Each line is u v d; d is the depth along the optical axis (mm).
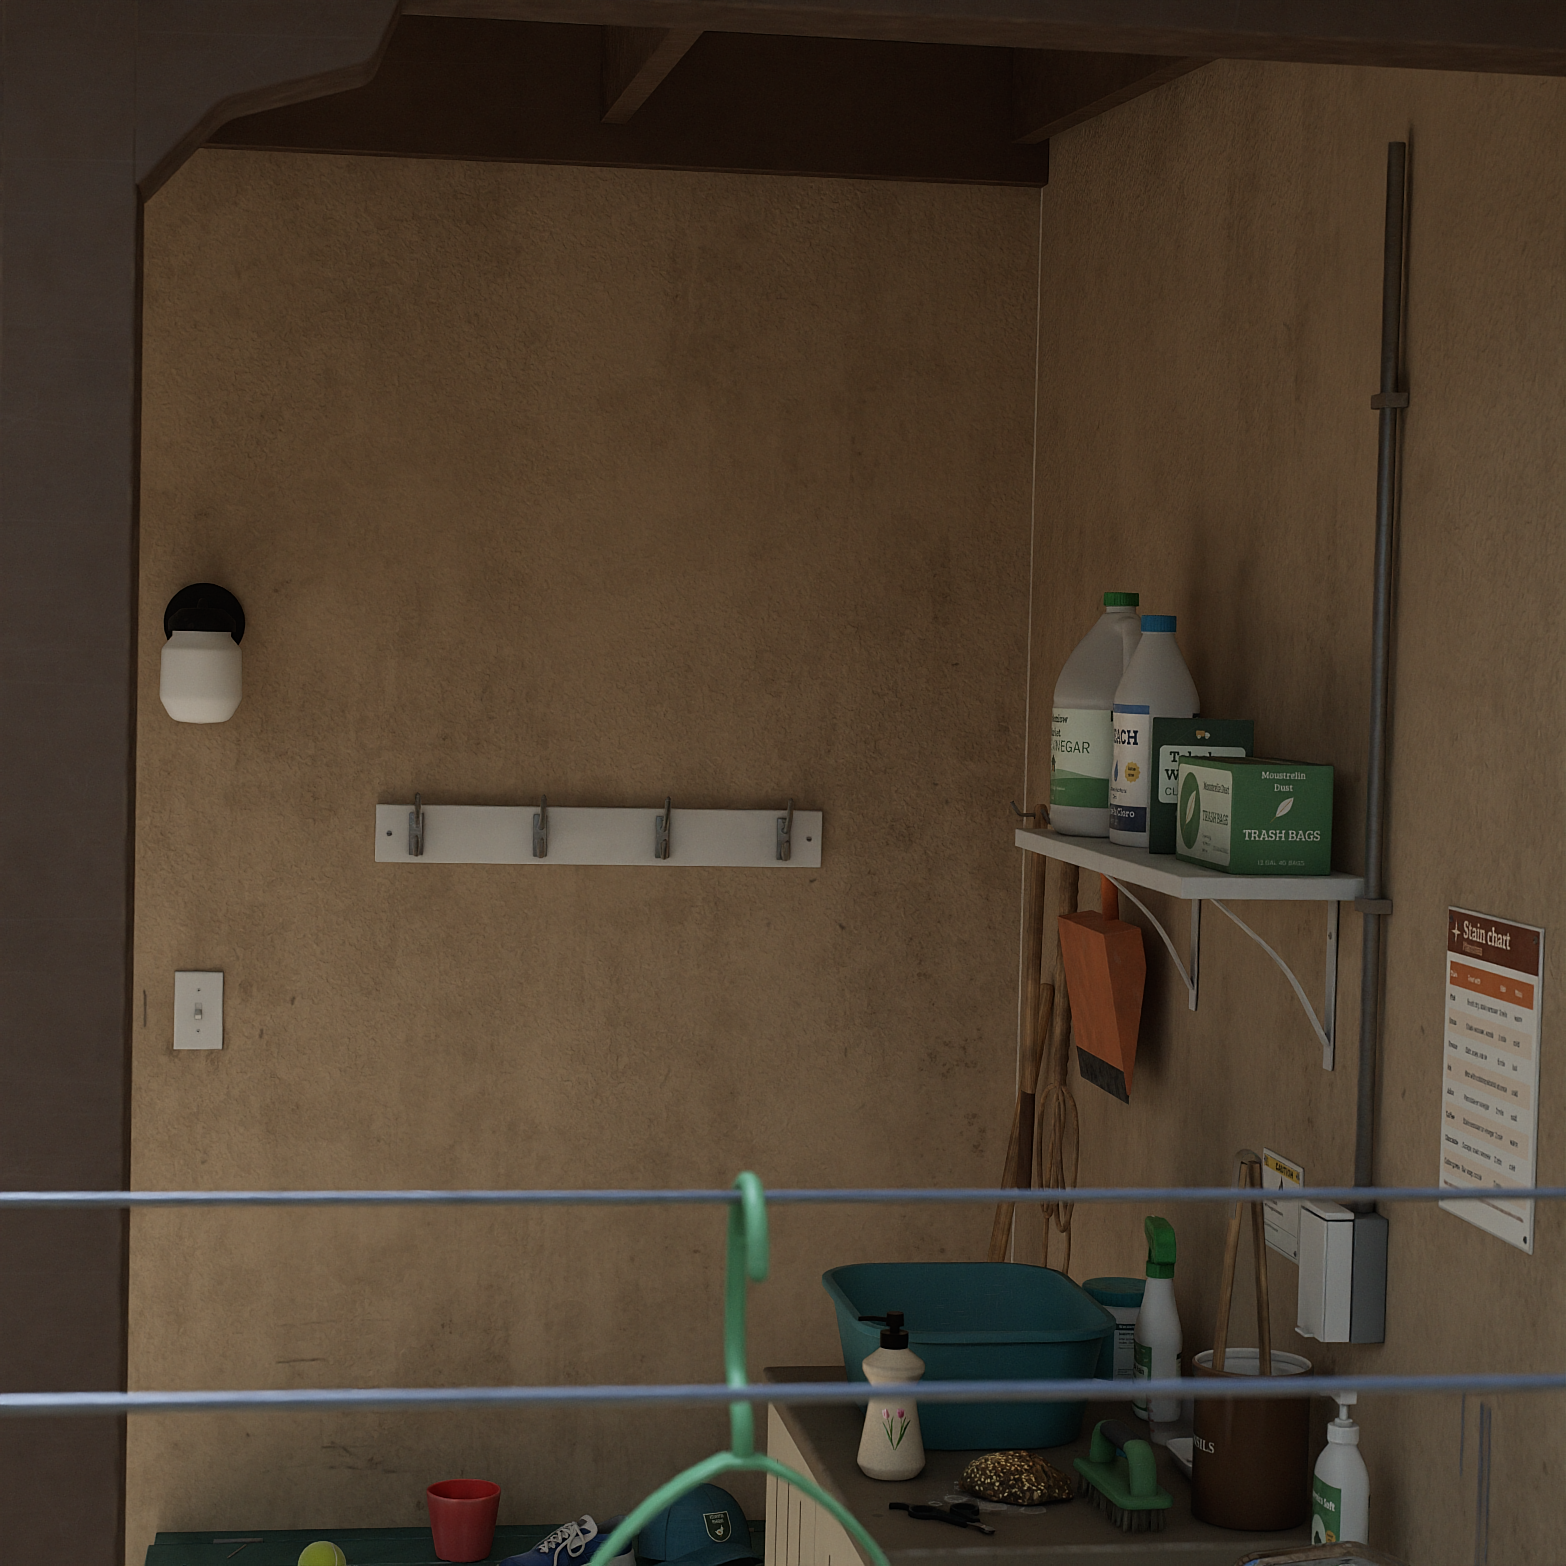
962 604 4554
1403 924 2973
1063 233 4406
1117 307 4096
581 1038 4499
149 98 2026
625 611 4478
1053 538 4435
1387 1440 2992
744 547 4501
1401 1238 2963
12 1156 2044
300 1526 4471
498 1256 4496
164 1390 4431
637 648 4484
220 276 4368
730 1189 4544
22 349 2020
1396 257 2985
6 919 2036
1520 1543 2659
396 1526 4492
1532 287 2680
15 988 2039
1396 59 2210
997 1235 4382
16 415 2022
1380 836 3011
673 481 4480
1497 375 2757
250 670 4401
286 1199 943
